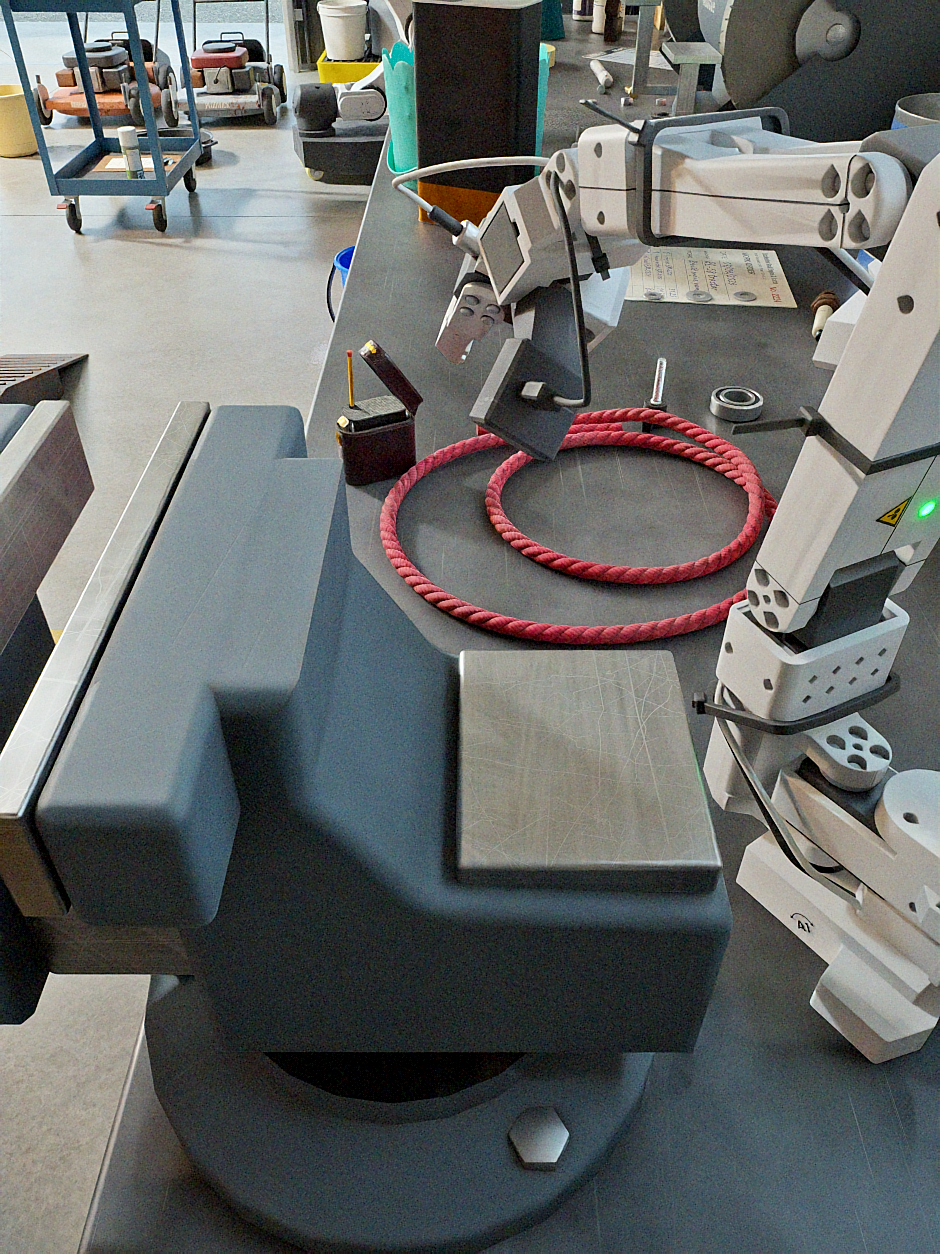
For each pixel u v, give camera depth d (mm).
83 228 3727
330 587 228
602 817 240
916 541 293
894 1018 312
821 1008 327
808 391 692
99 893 175
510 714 268
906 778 313
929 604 503
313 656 204
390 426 575
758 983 338
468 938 235
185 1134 284
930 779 313
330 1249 268
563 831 237
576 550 539
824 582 285
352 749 225
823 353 401
